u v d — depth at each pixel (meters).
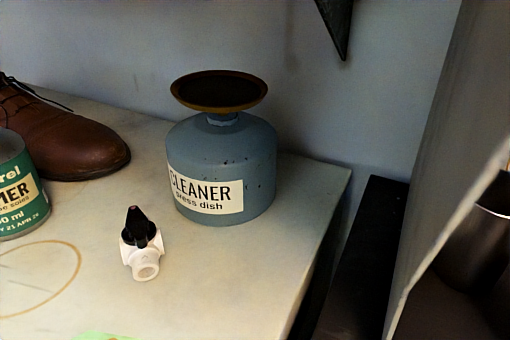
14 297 0.300
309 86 0.501
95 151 0.422
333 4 0.349
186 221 0.394
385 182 0.500
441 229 0.148
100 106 0.581
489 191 0.375
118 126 0.537
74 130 0.433
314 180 0.484
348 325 0.315
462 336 0.319
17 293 0.303
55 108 0.459
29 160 0.341
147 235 0.302
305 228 0.407
